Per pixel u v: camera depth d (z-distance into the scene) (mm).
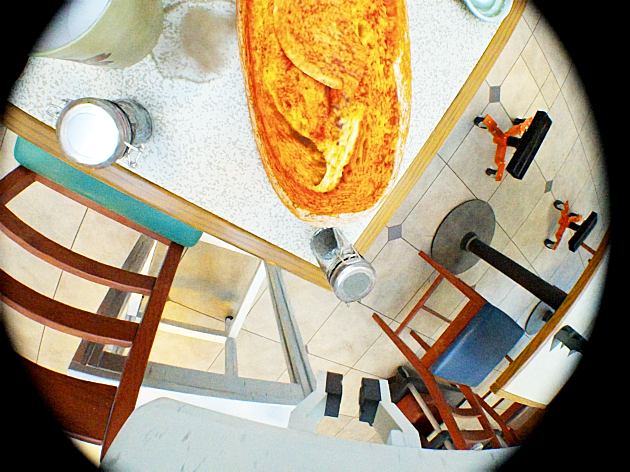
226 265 1178
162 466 88
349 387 1716
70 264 442
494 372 2216
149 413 108
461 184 1328
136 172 276
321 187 240
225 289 1221
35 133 235
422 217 1341
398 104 215
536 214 1570
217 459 94
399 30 192
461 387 1246
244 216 323
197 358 1331
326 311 1415
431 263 1319
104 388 333
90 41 142
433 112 332
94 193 511
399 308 1544
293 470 93
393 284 1461
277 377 1516
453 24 296
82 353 383
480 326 1009
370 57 190
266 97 211
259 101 222
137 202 538
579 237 1419
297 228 346
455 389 1793
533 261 1742
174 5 229
